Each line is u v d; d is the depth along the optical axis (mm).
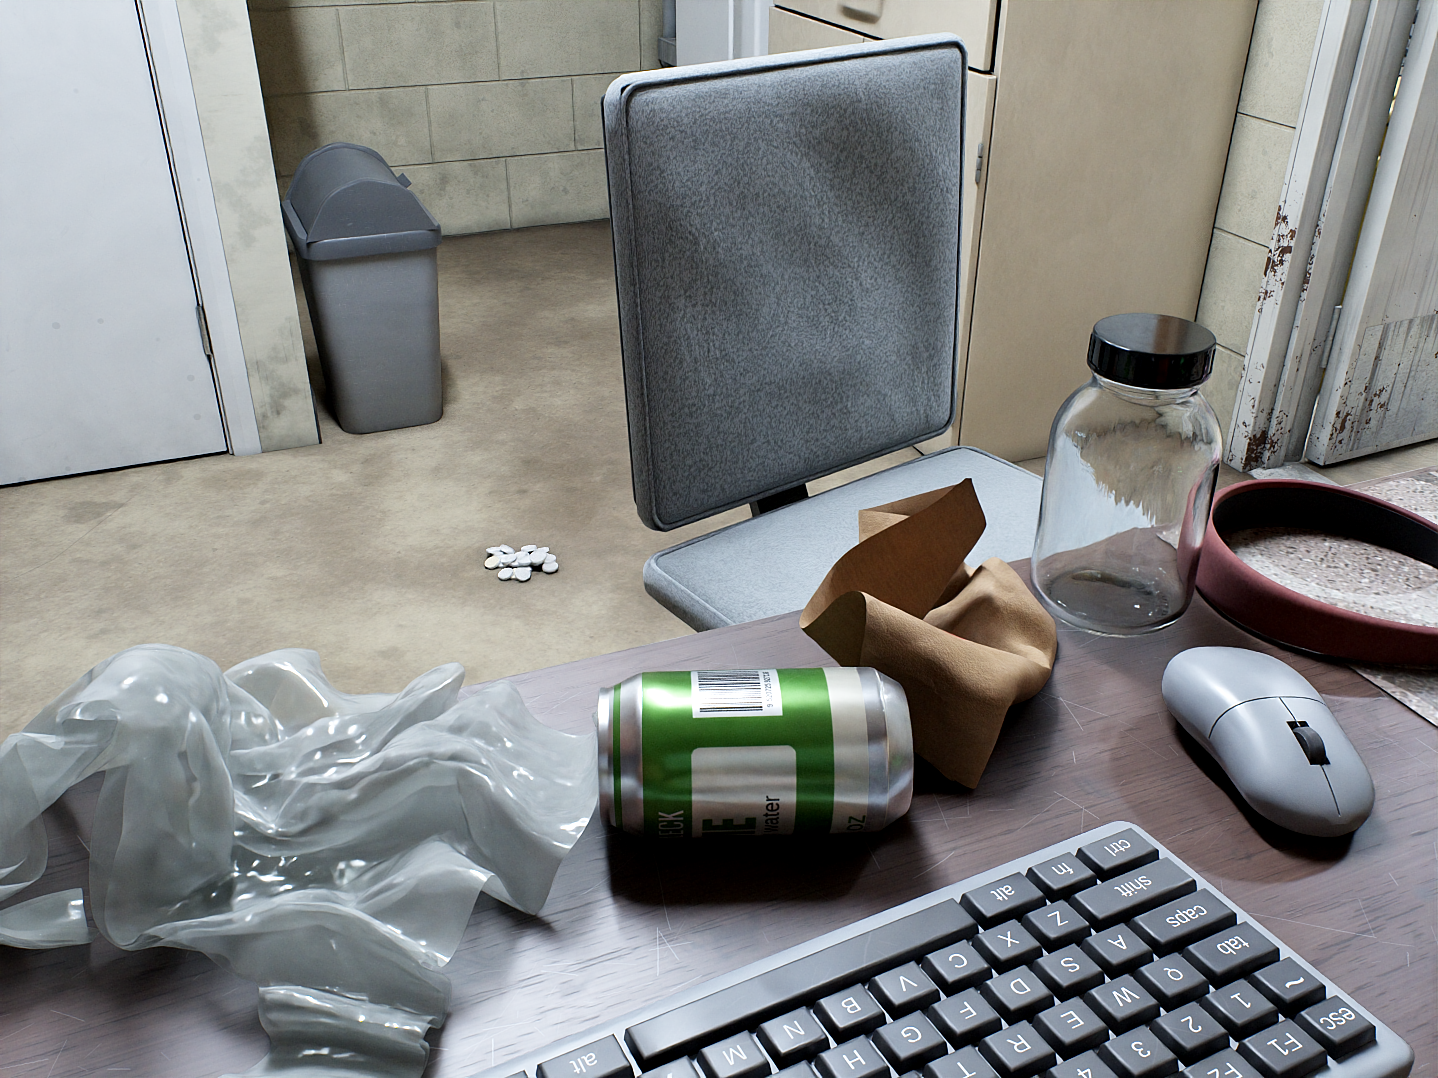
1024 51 2126
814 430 1376
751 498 1367
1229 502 742
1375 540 751
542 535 2263
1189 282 2487
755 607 1214
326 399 2755
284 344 2455
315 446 2560
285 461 2502
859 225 1330
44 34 2106
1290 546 750
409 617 2037
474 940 491
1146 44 2210
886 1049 427
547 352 2995
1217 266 2462
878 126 1292
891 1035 429
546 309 3241
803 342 1328
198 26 2168
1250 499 752
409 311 2516
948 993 449
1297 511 762
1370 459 2543
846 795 506
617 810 510
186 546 2222
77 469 2429
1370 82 2158
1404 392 2492
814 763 503
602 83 3727
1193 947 462
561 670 641
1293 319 2356
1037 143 2214
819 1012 441
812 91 1237
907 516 661
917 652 554
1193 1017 434
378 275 2458
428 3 3456
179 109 2212
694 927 497
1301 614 651
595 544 2238
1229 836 544
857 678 523
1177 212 2399
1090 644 664
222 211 2309
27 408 2348
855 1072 416
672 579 1271
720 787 502
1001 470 1458
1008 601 648
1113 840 512
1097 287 2406
